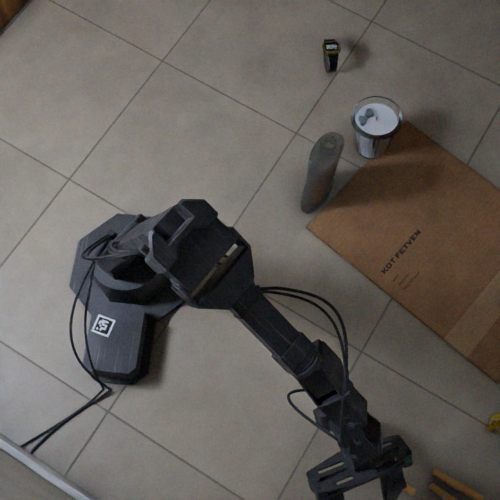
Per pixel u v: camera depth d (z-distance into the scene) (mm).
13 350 1192
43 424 1150
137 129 1345
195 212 837
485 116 1369
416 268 1252
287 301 1231
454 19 1449
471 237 1275
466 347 1203
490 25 1445
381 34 1432
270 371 1187
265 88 1383
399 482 1021
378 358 1198
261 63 1403
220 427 1154
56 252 1255
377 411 1167
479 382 1187
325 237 1270
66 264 1247
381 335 1212
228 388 1176
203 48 1413
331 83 1389
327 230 1275
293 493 1120
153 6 1447
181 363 1189
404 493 1123
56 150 1327
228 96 1375
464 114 1370
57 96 1368
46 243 1261
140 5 1447
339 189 1309
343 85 1388
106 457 1134
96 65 1394
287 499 1116
